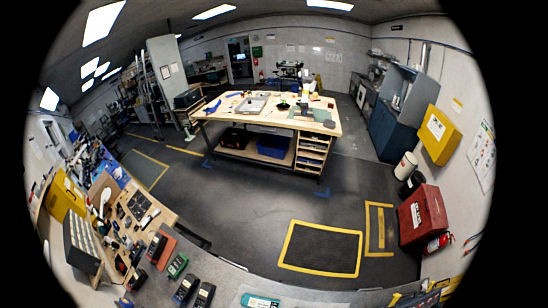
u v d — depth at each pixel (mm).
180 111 2671
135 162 2457
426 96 758
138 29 1319
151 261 385
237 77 6627
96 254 221
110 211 725
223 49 4562
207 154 2365
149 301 251
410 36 715
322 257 1059
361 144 2169
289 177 1852
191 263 453
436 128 641
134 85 3499
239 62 5899
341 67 3607
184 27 2798
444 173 569
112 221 676
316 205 1506
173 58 2289
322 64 3832
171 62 2289
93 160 1215
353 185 1609
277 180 1838
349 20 2282
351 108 3250
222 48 4537
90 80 1710
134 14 713
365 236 1093
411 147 1322
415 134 1170
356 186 1588
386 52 1803
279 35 3604
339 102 3547
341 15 2268
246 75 6328
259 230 1374
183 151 2512
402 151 1460
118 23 621
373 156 1921
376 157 1894
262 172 1963
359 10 1440
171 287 347
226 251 1217
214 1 1571
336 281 836
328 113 1338
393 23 1001
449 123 401
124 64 3304
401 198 1252
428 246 442
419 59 768
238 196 1714
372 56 2664
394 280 556
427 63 611
